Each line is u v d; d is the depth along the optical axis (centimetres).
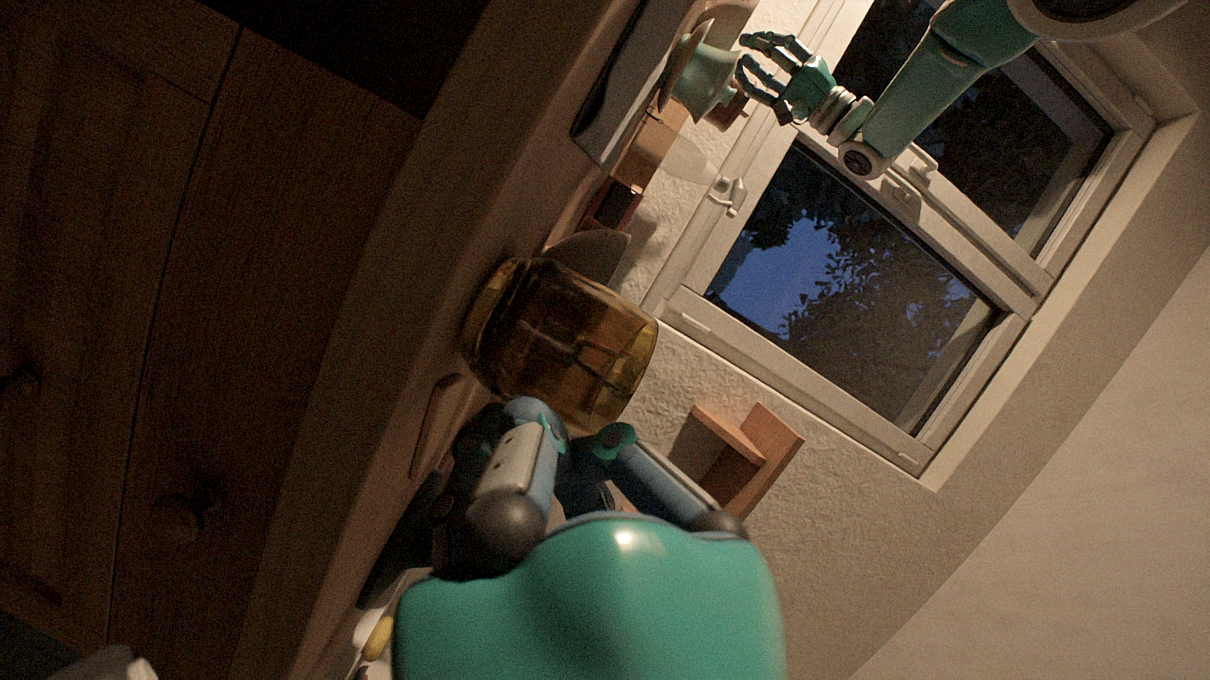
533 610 5.0
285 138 16.3
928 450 98.1
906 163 81.2
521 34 11.4
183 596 22.8
